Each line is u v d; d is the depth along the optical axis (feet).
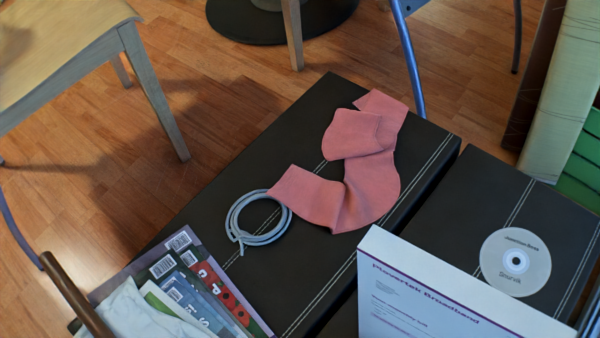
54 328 3.496
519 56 4.410
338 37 5.095
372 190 2.726
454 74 4.643
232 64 5.009
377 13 5.281
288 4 4.166
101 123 4.733
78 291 2.279
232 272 2.529
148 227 3.977
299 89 4.704
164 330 2.210
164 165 4.336
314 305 2.386
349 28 5.166
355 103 3.105
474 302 1.327
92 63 3.125
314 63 4.894
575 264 2.338
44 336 3.458
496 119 4.279
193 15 5.602
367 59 4.860
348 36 5.090
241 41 5.156
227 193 2.816
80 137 4.657
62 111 4.915
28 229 4.073
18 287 3.731
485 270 2.388
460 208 2.616
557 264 2.355
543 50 3.079
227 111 4.632
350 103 3.119
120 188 4.237
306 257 2.541
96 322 2.152
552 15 2.840
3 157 4.636
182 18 5.594
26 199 4.276
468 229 2.538
